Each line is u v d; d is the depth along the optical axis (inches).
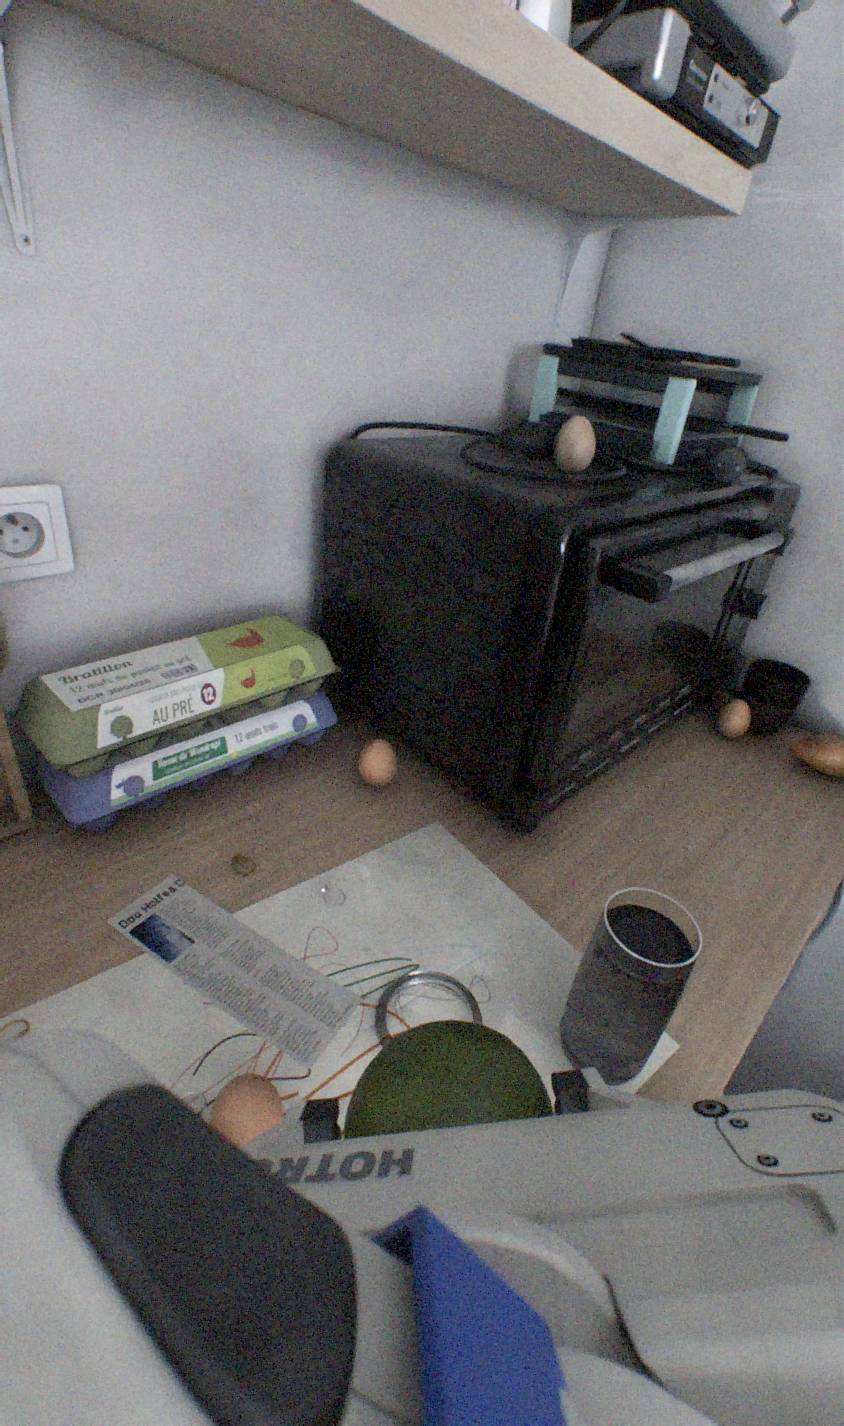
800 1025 42.98
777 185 30.80
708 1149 5.57
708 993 20.96
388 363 29.51
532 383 37.29
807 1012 42.35
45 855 22.51
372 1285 2.50
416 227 27.50
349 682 30.26
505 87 17.70
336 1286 2.32
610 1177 5.32
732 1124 5.90
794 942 23.26
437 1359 2.03
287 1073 17.18
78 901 21.04
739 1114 6.06
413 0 15.03
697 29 23.12
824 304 30.85
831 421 32.00
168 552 25.83
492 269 31.49
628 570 20.72
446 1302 2.28
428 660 26.04
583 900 23.82
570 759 25.50
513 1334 2.44
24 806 22.87
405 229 27.17
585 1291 4.01
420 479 23.88
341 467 26.31
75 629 24.45
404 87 18.73
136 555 24.93
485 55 16.88
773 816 29.63
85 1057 2.60
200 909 21.36
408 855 24.72
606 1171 5.41
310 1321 2.14
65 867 22.17
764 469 31.53
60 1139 2.21
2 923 20.00
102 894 21.40
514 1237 4.08
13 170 17.72
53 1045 2.54
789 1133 5.69
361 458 25.76
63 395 20.90
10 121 17.22
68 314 20.08
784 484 31.42
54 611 23.61
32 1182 2.01
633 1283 4.20
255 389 25.49
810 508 33.75
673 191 26.26
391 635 27.18
